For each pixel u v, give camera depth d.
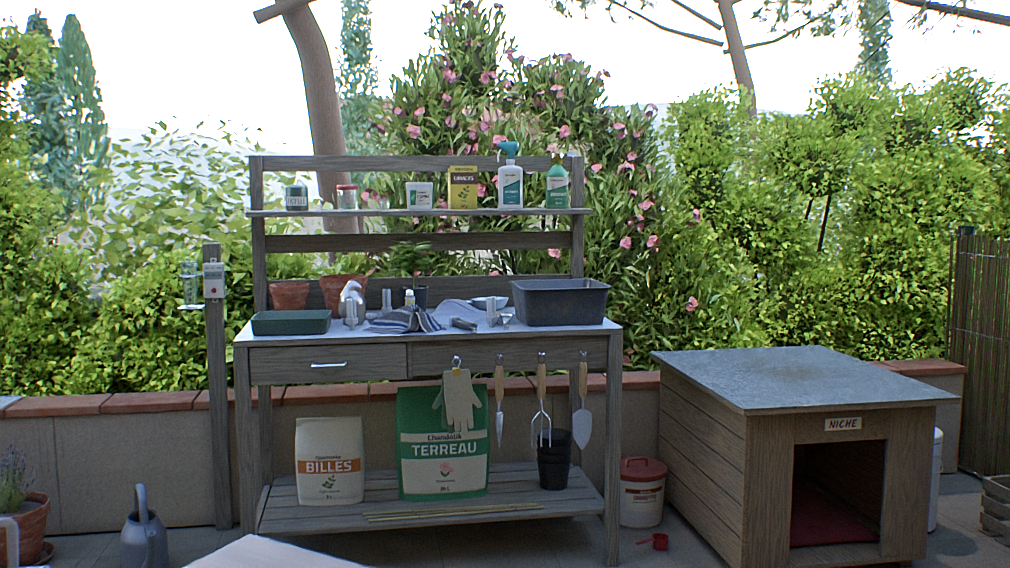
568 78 3.953
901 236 4.037
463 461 2.865
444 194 3.773
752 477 2.592
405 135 3.734
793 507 2.964
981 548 2.911
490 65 3.898
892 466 2.676
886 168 4.196
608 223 3.743
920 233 4.002
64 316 3.524
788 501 2.625
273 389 3.226
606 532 2.780
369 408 3.181
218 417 3.027
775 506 2.619
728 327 3.927
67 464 3.012
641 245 3.800
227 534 3.044
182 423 3.066
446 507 2.806
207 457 3.097
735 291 3.951
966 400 3.650
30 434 2.977
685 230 3.810
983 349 3.541
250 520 2.556
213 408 3.020
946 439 3.644
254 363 2.506
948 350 4.065
